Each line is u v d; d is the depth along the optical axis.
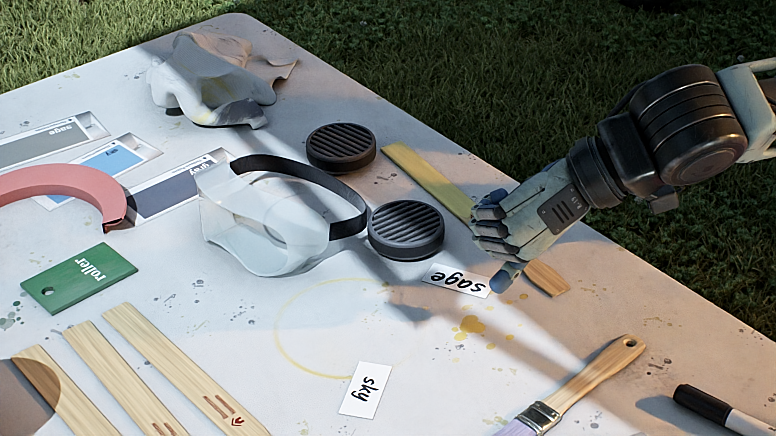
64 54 3.082
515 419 1.027
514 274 1.118
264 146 1.390
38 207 1.305
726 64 2.951
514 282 1.185
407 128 1.413
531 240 1.082
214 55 1.438
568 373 1.082
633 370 1.083
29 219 1.288
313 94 1.480
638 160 1.045
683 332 1.122
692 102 1.020
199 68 1.423
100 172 1.317
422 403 1.057
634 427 1.028
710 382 1.069
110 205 1.276
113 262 1.217
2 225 1.281
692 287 2.257
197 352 1.116
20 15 3.210
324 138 1.356
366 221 1.240
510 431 1.015
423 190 1.313
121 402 1.062
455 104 2.808
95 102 1.478
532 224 1.075
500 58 2.963
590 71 2.983
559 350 1.107
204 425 1.042
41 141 1.408
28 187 1.312
